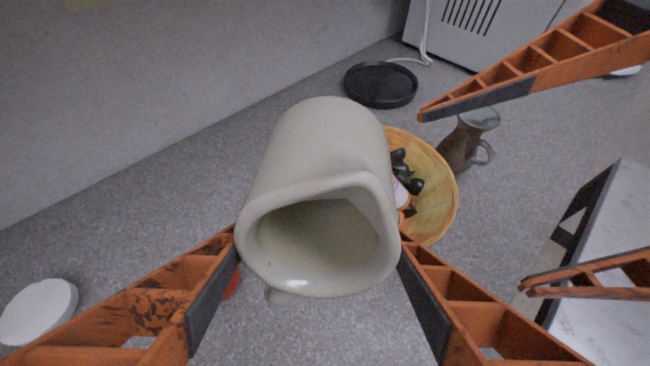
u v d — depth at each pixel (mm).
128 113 451
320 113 97
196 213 434
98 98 409
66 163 431
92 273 374
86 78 385
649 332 296
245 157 509
